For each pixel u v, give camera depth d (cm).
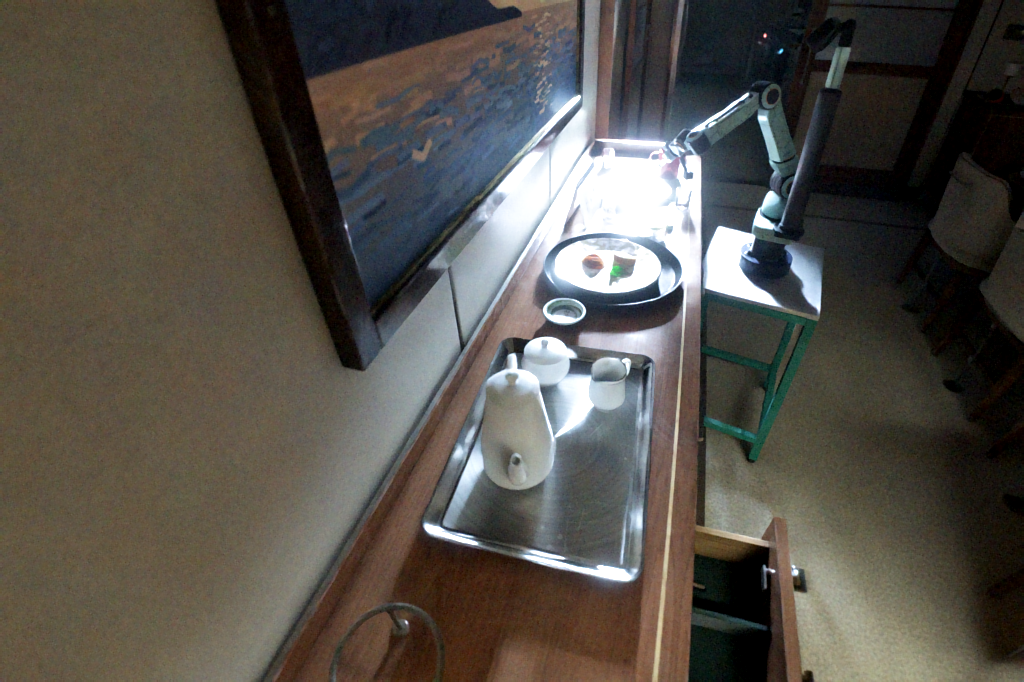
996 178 183.1
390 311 59.6
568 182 159.5
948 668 116.3
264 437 46.0
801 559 143.7
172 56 31.3
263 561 48.0
